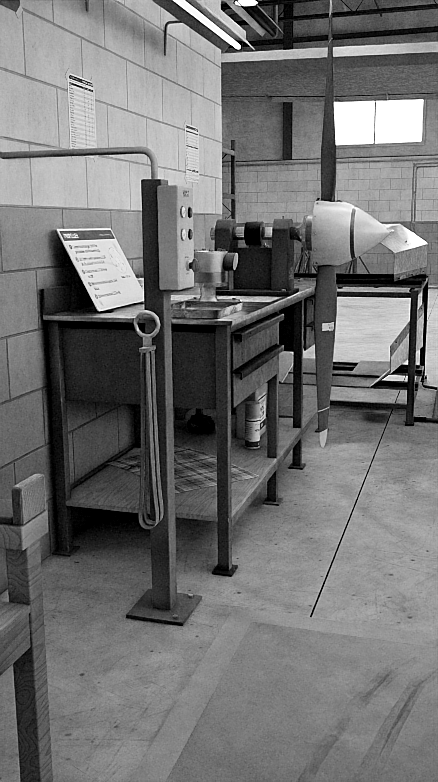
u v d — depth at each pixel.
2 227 2.436
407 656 2.143
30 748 1.287
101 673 2.074
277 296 3.323
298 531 3.027
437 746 1.772
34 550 1.237
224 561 2.659
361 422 4.695
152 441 2.219
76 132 2.862
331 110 3.198
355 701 1.943
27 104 2.539
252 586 2.568
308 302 3.768
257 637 2.249
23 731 1.285
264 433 3.688
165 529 2.340
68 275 2.859
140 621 2.346
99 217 3.078
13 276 2.509
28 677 1.261
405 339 5.085
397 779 1.668
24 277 2.572
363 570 2.680
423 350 5.844
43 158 2.651
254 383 2.841
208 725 1.854
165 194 2.111
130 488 2.927
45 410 2.746
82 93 2.891
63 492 2.794
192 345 2.578
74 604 2.456
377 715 1.886
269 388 3.242
